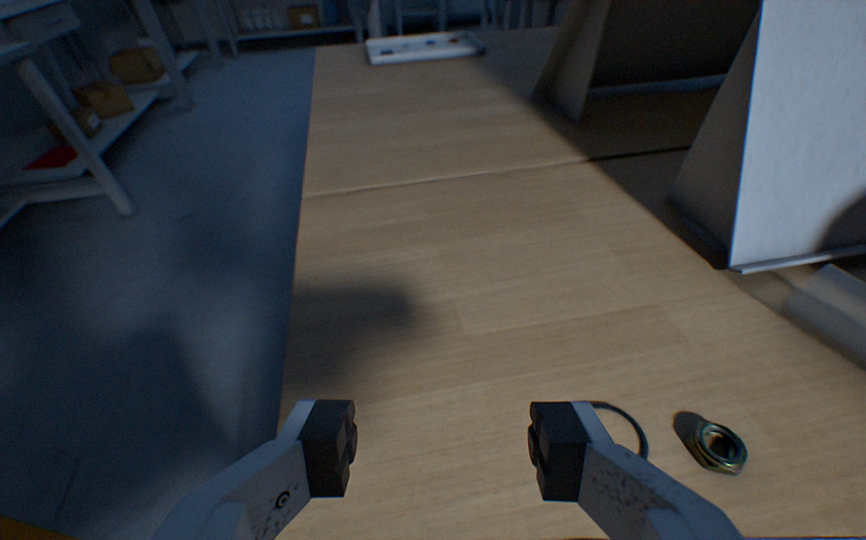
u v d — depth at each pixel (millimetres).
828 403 255
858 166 326
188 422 1158
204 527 64
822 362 277
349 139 585
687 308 318
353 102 699
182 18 4394
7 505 1010
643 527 72
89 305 1535
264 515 79
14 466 1083
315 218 435
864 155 324
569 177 478
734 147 343
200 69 3954
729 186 354
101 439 1130
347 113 662
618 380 273
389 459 240
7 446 1126
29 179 1961
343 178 498
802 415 250
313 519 218
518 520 213
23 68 1489
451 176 493
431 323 317
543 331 307
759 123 301
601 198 441
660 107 627
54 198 1866
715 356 284
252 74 3753
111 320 1472
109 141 2286
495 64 834
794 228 334
